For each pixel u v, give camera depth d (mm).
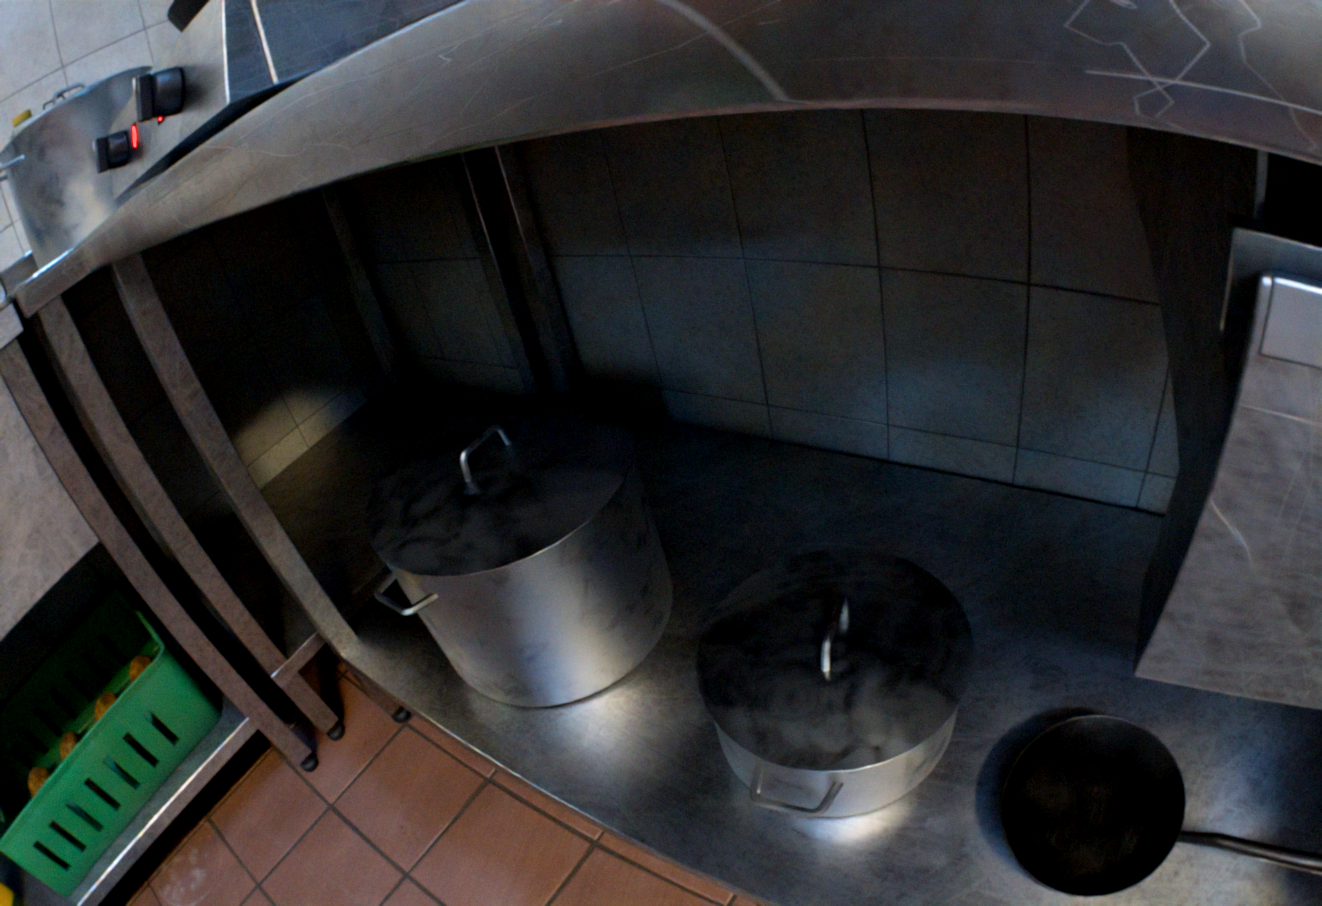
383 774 946
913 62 94
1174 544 155
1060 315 744
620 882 754
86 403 608
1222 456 120
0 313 470
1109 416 775
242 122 206
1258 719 494
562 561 669
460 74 144
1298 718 466
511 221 1074
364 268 1464
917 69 95
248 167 222
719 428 1199
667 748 703
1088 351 747
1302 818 375
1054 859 478
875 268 860
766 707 581
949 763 606
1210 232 179
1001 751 597
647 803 650
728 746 616
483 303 1344
